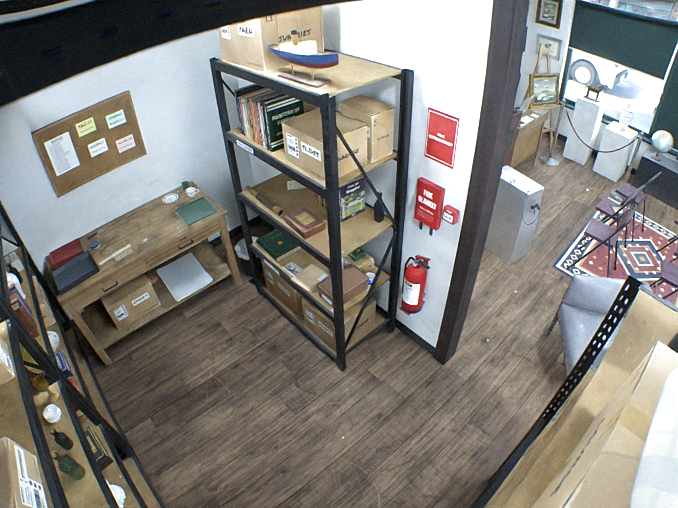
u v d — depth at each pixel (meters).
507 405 2.842
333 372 3.138
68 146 2.694
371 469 2.546
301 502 2.379
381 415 2.851
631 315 1.062
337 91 1.833
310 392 3.010
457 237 2.437
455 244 2.477
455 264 2.522
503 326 3.400
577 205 4.694
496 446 2.606
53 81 0.267
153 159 3.323
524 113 4.949
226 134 2.706
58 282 2.710
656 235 4.226
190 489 2.414
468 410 2.840
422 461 2.571
